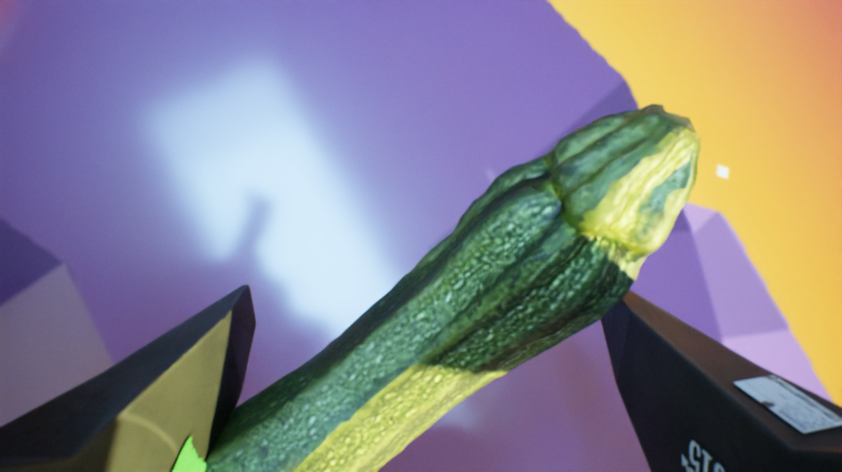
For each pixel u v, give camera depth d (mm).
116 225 191
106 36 206
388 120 202
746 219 198
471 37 210
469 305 104
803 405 79
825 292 193
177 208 192
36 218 190
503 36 210
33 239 189
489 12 212
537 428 180
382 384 106
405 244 192
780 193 200
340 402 107
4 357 180
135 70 203
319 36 208
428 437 179
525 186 104
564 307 100
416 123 202
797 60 212
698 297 191
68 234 189
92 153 196
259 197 194
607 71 209
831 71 212
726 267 194
